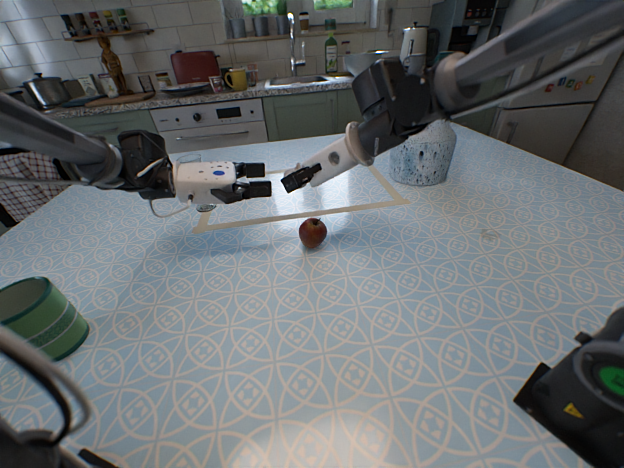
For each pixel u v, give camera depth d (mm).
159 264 542
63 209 787
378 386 321
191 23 1542
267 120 1398
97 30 1466
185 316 429
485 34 1390
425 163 693
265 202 728
